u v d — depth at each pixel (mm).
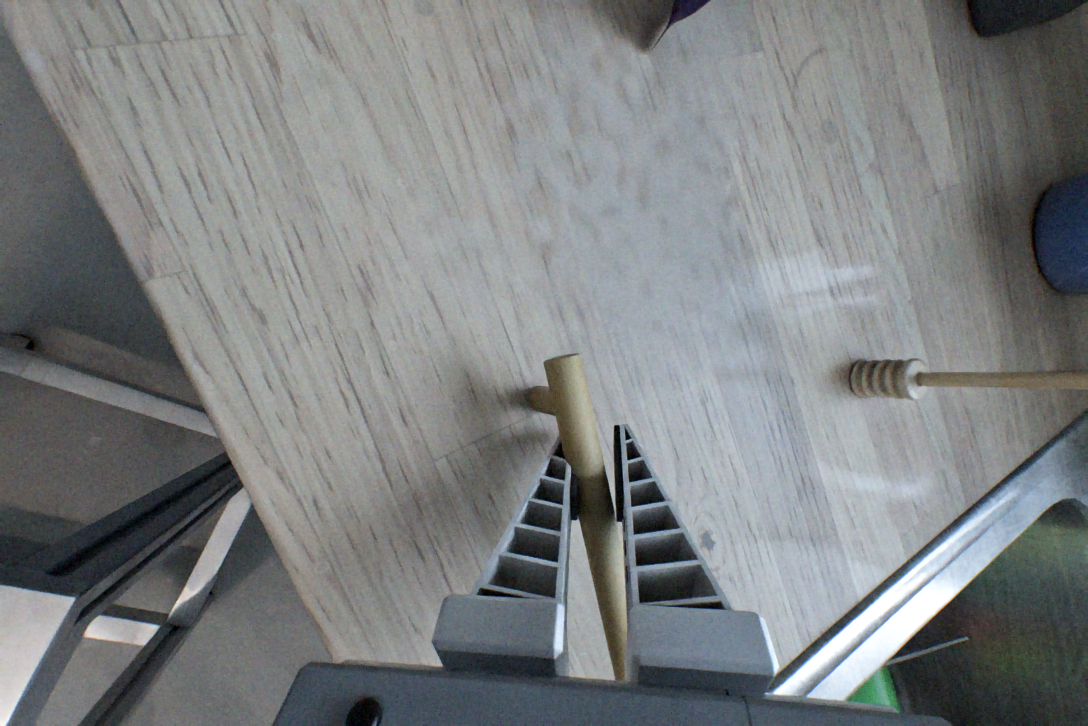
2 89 783
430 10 154
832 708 78
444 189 155
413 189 152
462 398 158
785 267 214
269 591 923
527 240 167
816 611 221
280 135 138
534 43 168
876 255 237
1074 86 307
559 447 151
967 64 264
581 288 175
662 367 188
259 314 135
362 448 146
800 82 217
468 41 159
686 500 193
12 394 786
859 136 232
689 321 193
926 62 251
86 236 821
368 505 147
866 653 231
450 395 156
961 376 192
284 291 138
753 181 206
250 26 135
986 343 273
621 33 181
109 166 123
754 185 207
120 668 839
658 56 188
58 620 244
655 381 187
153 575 855
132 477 843
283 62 138
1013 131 282
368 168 147
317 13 141
